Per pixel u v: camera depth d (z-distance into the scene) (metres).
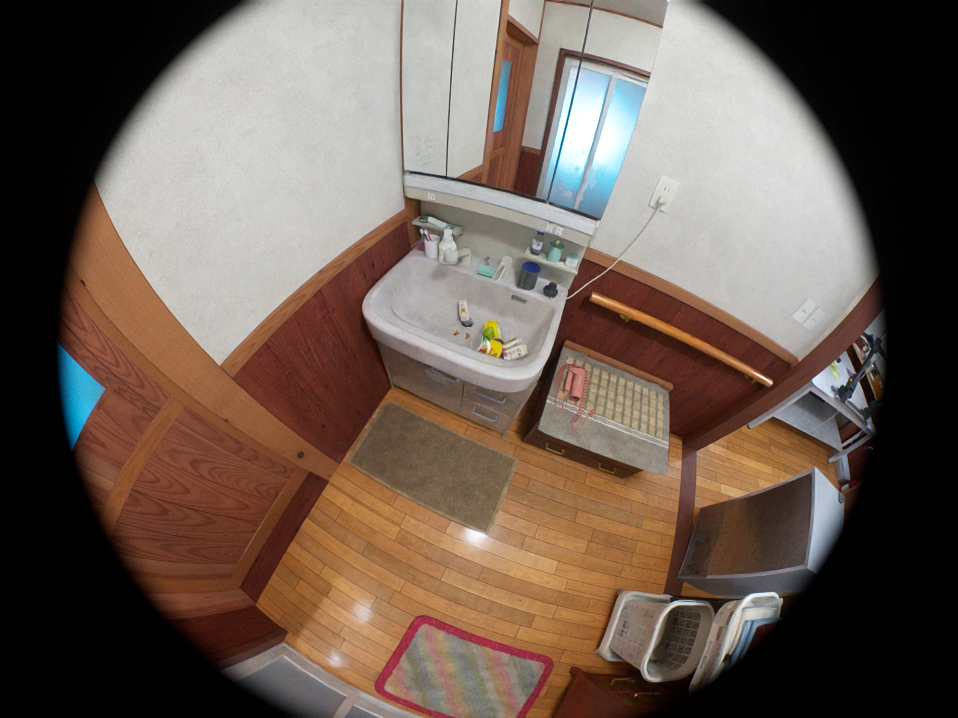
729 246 0.694
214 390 0.514
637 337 1.172
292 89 0.384
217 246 0.424
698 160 0.570
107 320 0.259
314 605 0.827
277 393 0.754
